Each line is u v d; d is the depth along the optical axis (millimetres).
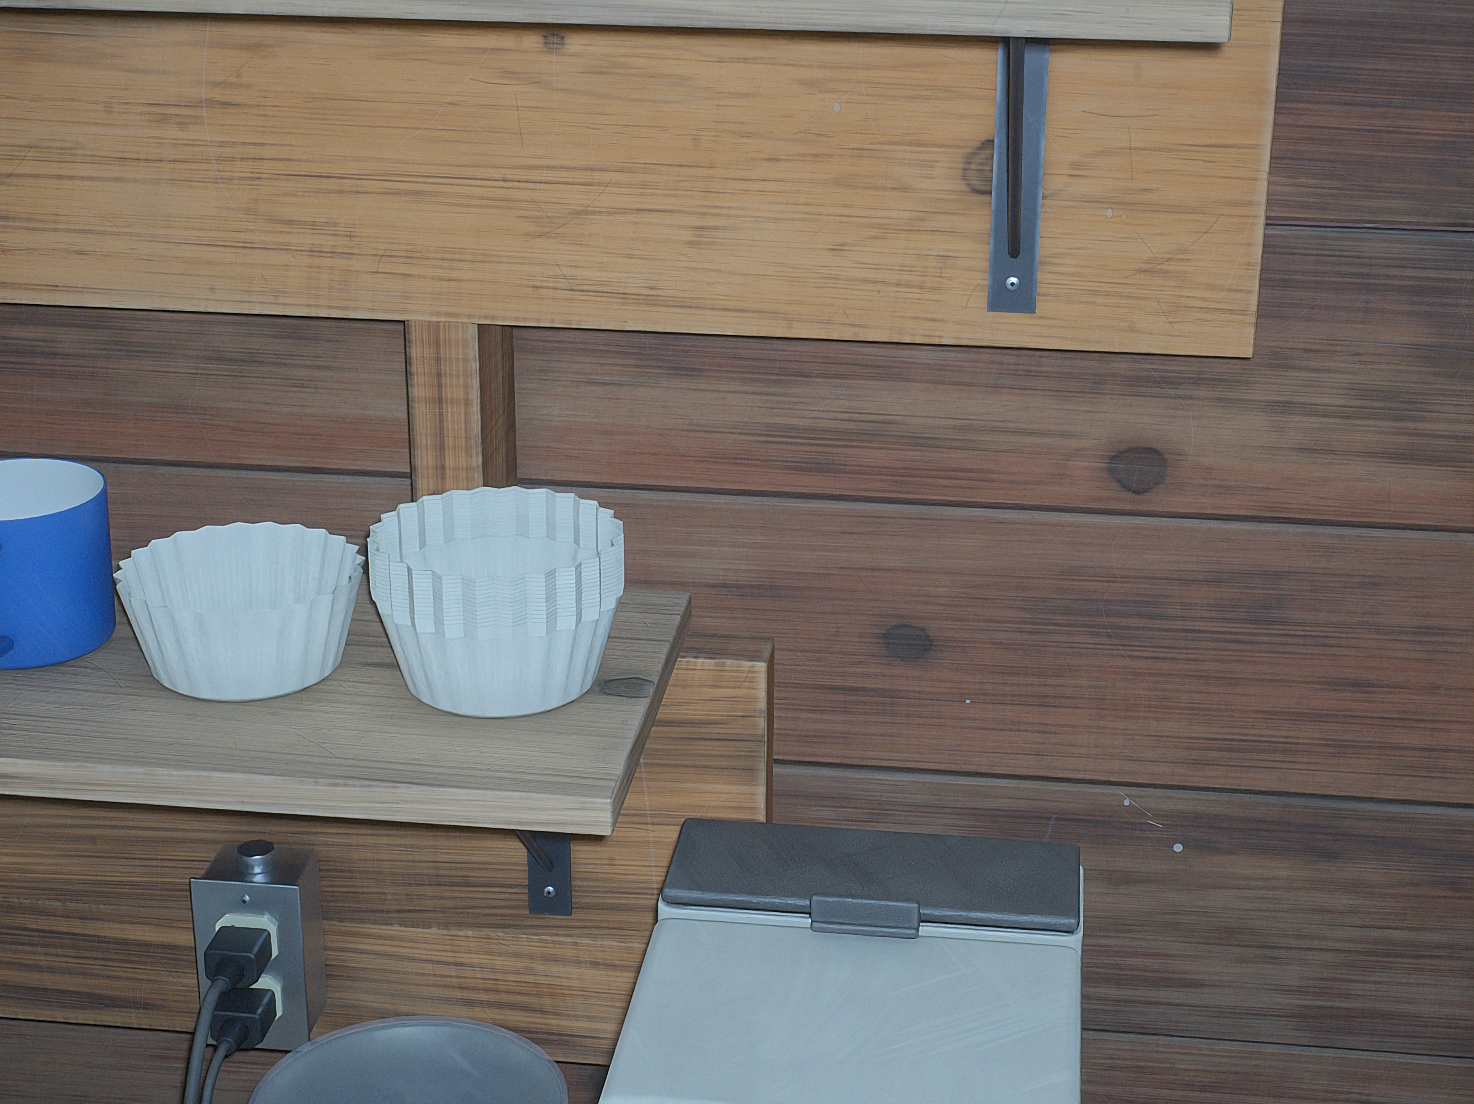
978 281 1241
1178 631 1391
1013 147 1111
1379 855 1425
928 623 1409
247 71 1250
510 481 1389
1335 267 1304
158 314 1400
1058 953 1147
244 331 1397
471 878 1407
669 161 1239
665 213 1249
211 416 1419
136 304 1304
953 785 1444
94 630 1236
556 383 1384
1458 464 1335
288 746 1148
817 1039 1080
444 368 1296
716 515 1401
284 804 1124
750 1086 1047
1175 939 1462
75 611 1222
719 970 1132
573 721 1174
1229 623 1386
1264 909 1448
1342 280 1307
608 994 1424
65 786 1136
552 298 1273
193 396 1416
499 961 1425
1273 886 1441
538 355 1380
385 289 1283
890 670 1423
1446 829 1414
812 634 1421
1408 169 1281
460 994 1437
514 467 1397
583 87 1231
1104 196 1217
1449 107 1267
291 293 1291
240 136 1263
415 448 1315
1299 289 1311
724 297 1261
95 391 1422
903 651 1417
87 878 1440
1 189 1290
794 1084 1048
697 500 1399
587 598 1161
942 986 1120
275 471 1430
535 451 1401
